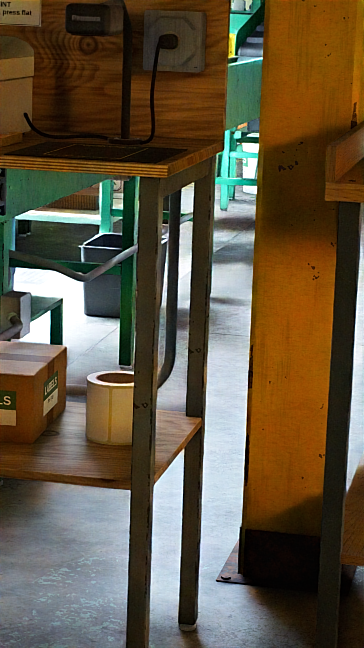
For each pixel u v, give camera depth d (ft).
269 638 9.660
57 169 7.871
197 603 9.757
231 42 29.573
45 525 11.545
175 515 11.865
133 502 8.188
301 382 10.298
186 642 9.557
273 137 10.024
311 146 9.983
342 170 8.715
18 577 10.512
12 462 8.419
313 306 10.182
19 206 12.311
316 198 10.041
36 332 17.998
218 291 20.869
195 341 9.351
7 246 12.096
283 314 10.235
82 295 20.270
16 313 12.017
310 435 10.356
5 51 8.517
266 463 10.459
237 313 19.470
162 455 8.641
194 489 9.535
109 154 8.093
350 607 10.197
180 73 9.140
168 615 9.959
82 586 10.392
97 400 8.793
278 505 10.498
